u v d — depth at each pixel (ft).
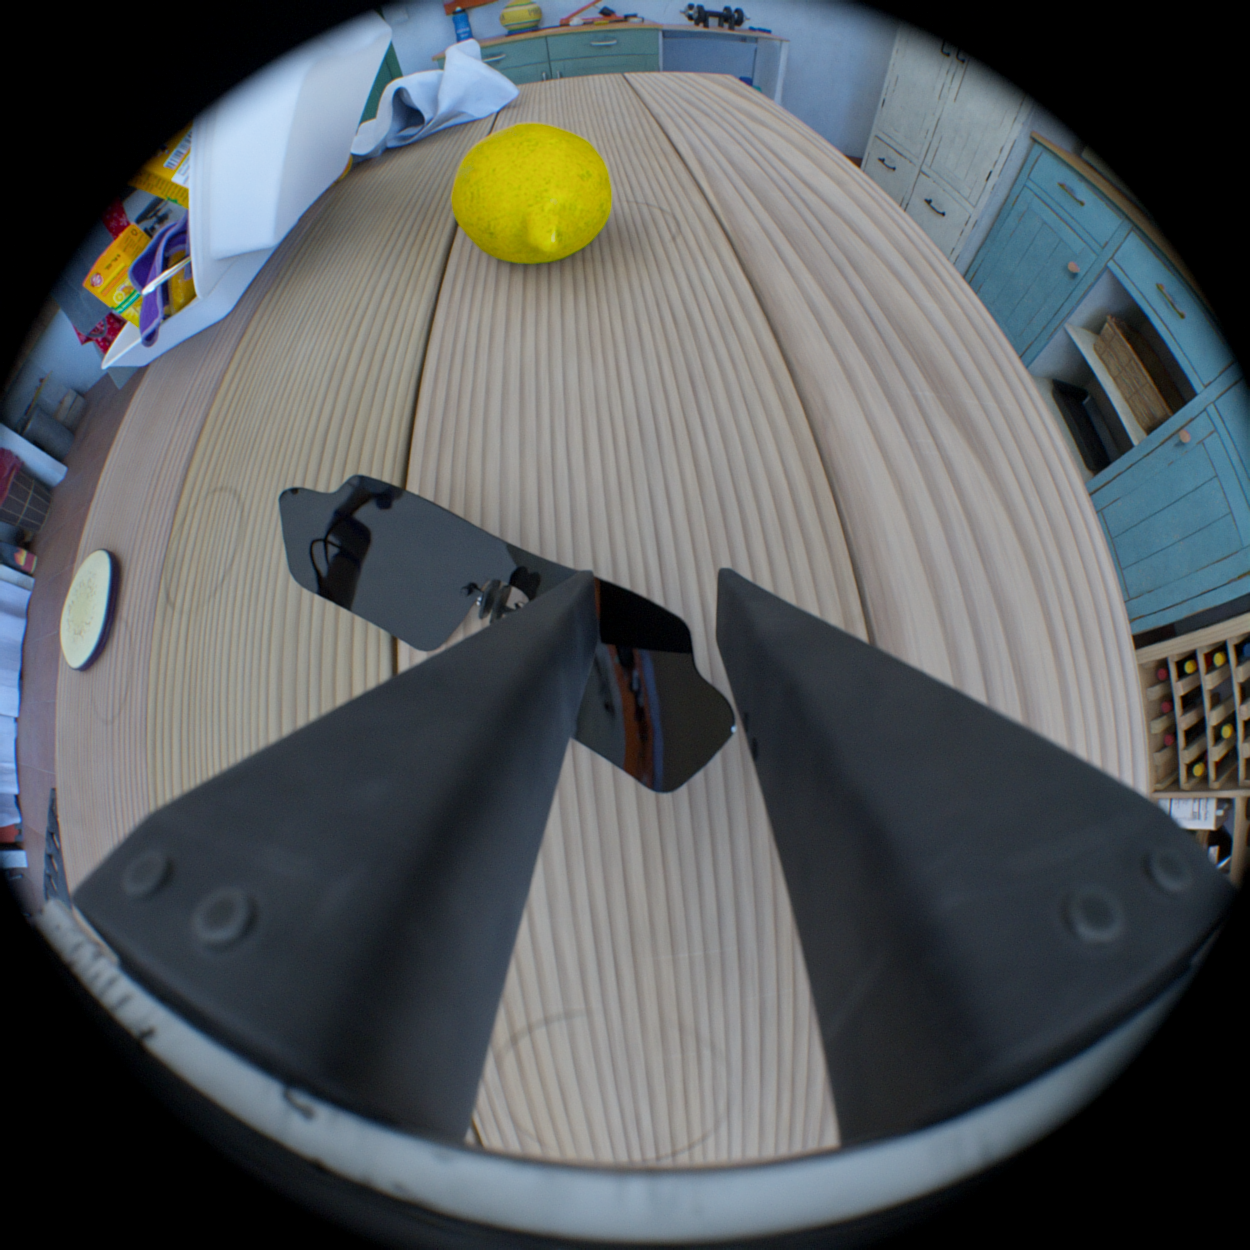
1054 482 0.482
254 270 0.703
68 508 4.429
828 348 0.540
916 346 0.543
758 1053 0.344
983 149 2.196
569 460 0.506
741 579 0.323
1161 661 2.572
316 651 0.466
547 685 0.207
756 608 0.253
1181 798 2.041
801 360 0.534
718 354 0.539
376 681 0.455
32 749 3.308
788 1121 0.312
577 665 0.289
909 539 0.468
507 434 0.520
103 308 2.643
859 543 0.470
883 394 0.518
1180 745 2.121
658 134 0.772
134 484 0.577
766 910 0.386
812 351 0.538
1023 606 0.443
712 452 0.501
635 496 0.491
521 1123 0.325
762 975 0.369
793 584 0.461
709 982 0.370
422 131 0.808
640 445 0.507
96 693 0.473
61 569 4.066
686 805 0.416
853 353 0.537
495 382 0.542
